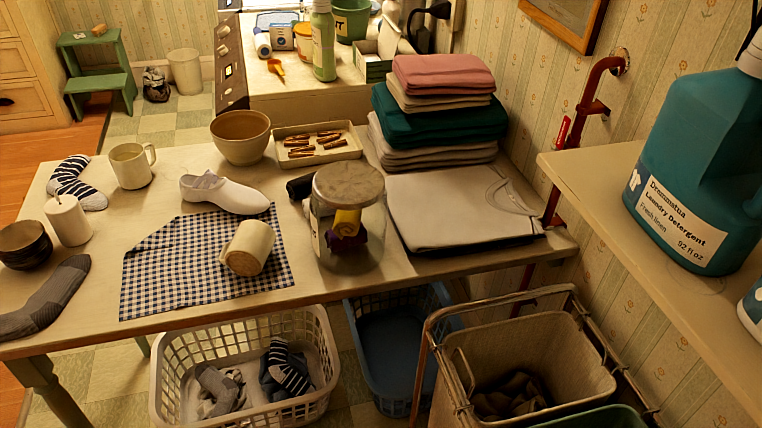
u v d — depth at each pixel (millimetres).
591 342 1169
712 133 561
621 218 715
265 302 1003
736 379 519
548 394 1259
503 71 1391
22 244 1077
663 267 642
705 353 552
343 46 1799
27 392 1748
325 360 1895
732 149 563
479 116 1309
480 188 1245
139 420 1690
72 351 1885
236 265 1030
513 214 1174
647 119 898
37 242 1011
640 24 879
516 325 1117
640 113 913
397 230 1143
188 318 969
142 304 988
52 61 2961
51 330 934
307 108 1578
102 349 1897
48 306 954
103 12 3163
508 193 1239
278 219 1195
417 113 1293
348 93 1582
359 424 1708
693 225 610
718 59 740
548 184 1252
